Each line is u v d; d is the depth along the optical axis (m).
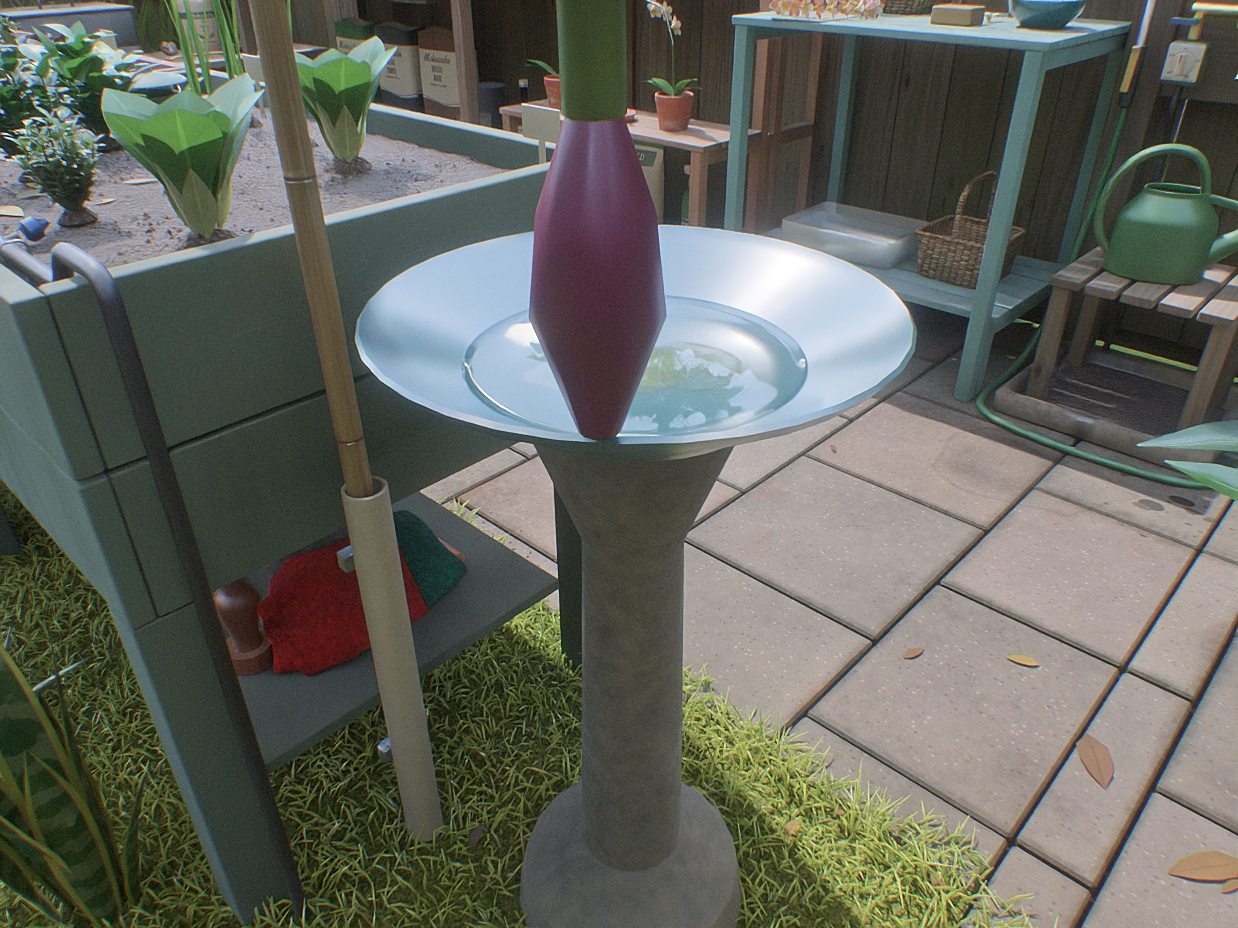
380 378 0.575
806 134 2.602
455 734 1.240
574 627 1.304
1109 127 2.038
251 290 0.738
